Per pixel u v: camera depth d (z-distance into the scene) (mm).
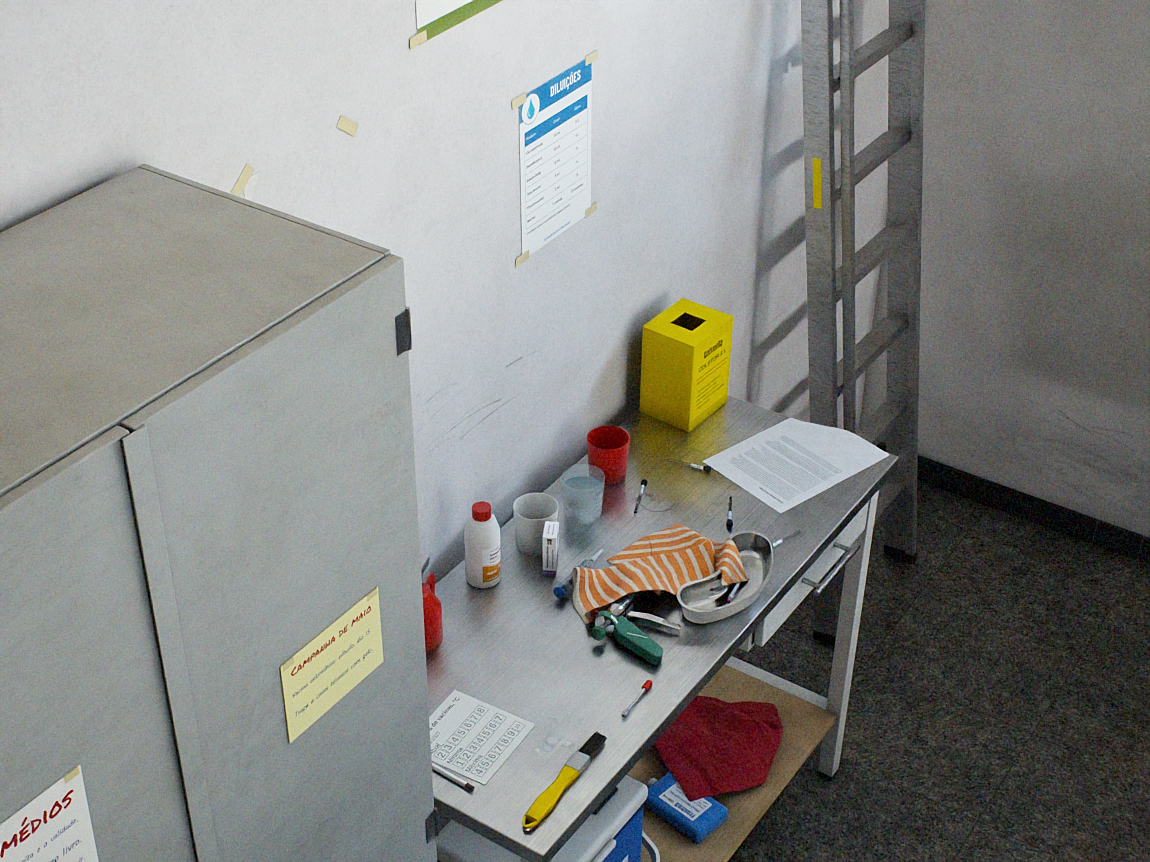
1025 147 3914
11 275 1742
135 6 1903
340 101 2265
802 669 3930
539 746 2540
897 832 3515
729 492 3077
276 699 1860
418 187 2483
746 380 3806
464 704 2613
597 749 2524
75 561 1510
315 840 2036
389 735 2103
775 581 2865
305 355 1694
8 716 1504
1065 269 4005
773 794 3337
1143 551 4243
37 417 1523
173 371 1588
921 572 4228
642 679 2662
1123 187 3820
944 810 3566
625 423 3264
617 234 3054
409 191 2467
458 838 2886
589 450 3072
